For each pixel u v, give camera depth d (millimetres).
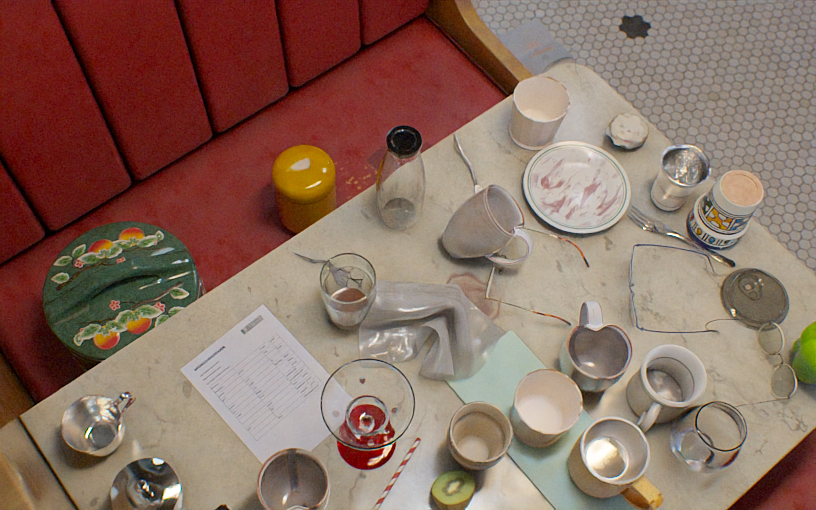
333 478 1233
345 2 1743
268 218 1730
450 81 1889
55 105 1460
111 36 1434
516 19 2569
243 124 1827
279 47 1715
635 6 2605
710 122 2434
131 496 1149
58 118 1484
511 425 1162
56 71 1413
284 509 1203
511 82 1864
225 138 1808
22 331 1612
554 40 2538
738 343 1342
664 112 2443
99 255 1457
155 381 1285
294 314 1338
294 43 1732
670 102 2459
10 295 1642
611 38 2550
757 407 1299
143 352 1303
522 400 1277
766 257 1407
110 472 1226
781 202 2330
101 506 1206
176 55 1554
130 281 1433
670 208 1423
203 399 1276
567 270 1385
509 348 1321
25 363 1588
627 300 1367
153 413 1264
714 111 2451
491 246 1313
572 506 1223
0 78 1355
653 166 1475
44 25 1339
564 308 1357
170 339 1314
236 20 1588
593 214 1423
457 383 1294
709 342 1341
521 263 1388
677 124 2427
